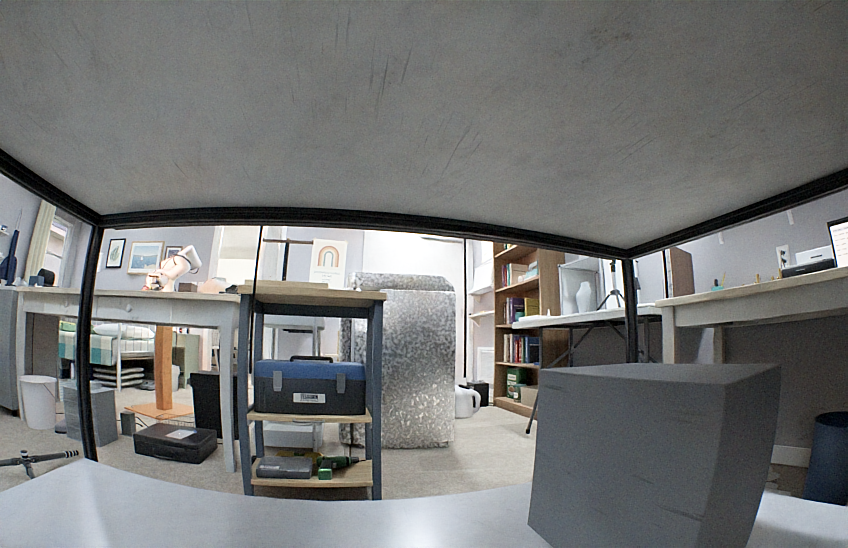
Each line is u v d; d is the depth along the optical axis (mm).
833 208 425
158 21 148
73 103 184
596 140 380
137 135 311
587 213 638
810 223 568
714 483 187
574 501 389
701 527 181
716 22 118
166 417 1613
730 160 318
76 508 266
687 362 1293
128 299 1030
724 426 194
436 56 267
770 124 198
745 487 208
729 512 197
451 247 4172
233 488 951
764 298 559
